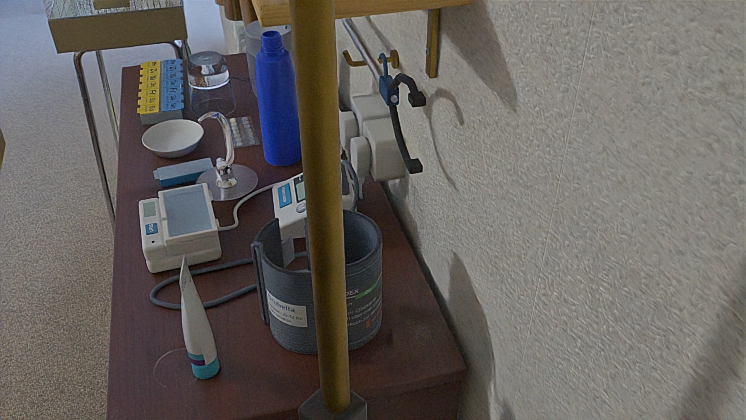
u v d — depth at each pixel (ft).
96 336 6.187
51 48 11.040
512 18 1.853
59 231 7.370
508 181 2.061
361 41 3.025
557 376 1.952
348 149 3.431
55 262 6.978
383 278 3.004
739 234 1.156
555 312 1.895
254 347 2.699
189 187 3.241
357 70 3.857
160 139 3.900
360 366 2.621
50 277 6.803
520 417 2.287
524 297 2.088
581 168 1.629
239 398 2.508
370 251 2.695
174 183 3.560
